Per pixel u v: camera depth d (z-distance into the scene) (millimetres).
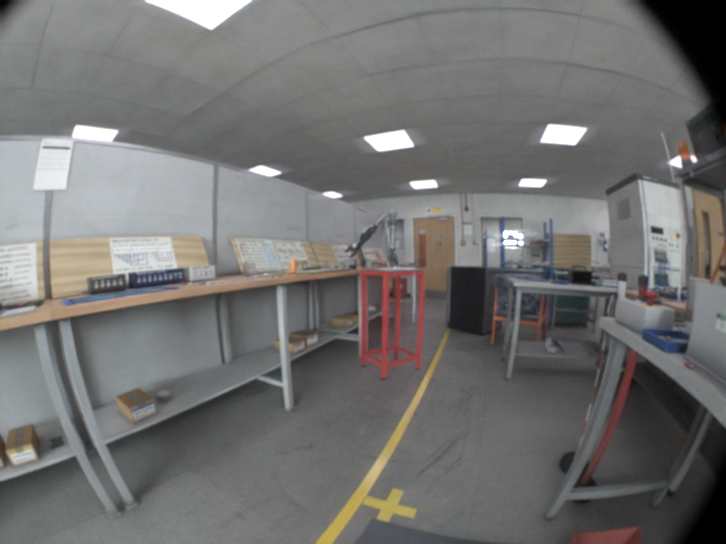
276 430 1422
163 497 795
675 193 652
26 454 473
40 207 765
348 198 6815
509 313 2138
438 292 6316
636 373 885
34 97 789
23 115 875
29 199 695
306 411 1641
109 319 1202
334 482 1007
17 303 628
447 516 731
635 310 343
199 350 1780
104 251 1103
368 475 1040
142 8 626
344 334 2816
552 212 4512
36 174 693
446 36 1121
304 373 2260
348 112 2459
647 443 545
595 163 2280
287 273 1954
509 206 5077
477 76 1508
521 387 1638
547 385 1570
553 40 732
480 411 1446
